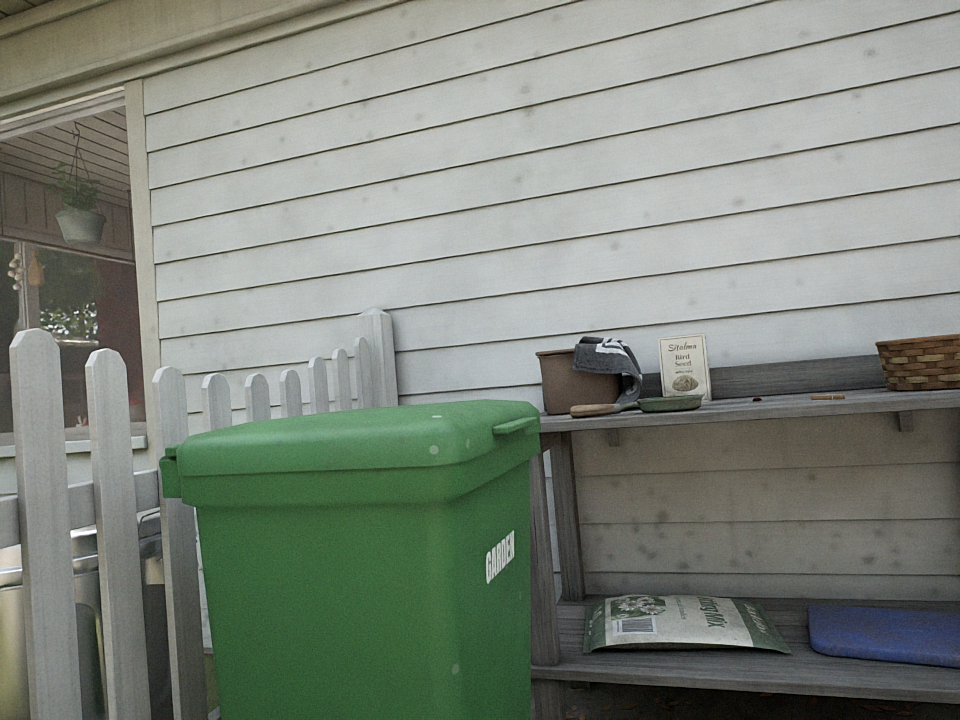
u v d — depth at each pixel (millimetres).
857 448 1700
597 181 1916
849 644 1357
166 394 1193
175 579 1173
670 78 1860
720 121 1816
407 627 837
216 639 946
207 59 2370
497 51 2018
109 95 2562
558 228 1952
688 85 1843
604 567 1900
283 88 2265
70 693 960
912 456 1660
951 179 1638
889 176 1682
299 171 2240
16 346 932
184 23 2345
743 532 1788
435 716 830
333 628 876
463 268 2050
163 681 1278
